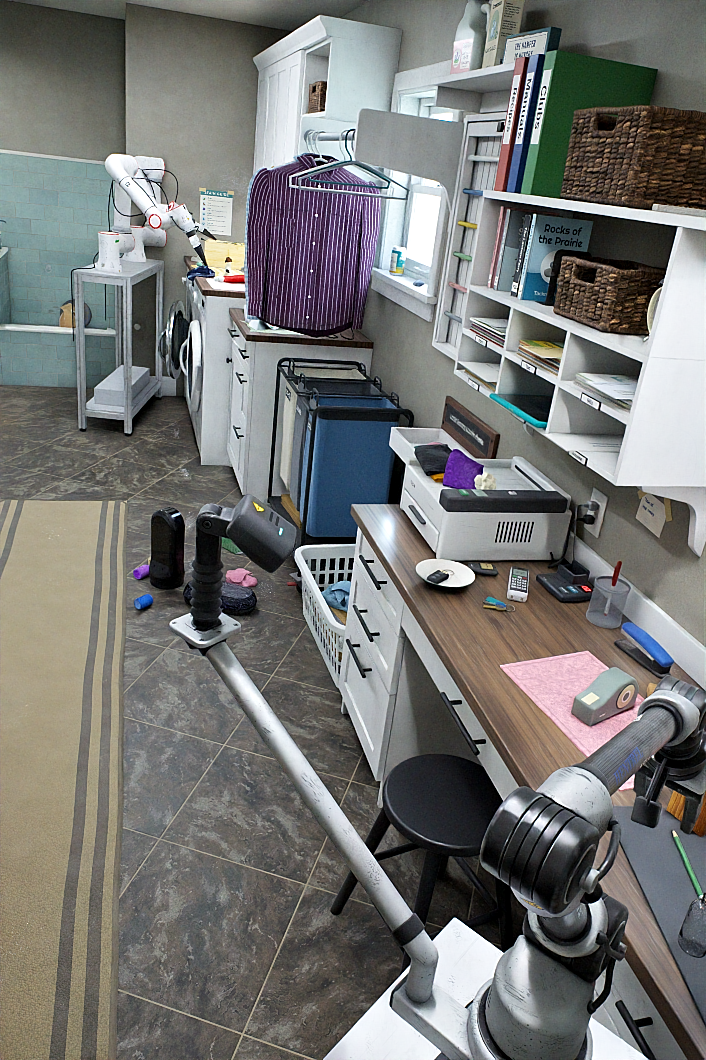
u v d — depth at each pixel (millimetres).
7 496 3999
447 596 1935
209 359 4462
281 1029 1698
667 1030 1068
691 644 1721
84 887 1960
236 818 2226
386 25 3718
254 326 3888
